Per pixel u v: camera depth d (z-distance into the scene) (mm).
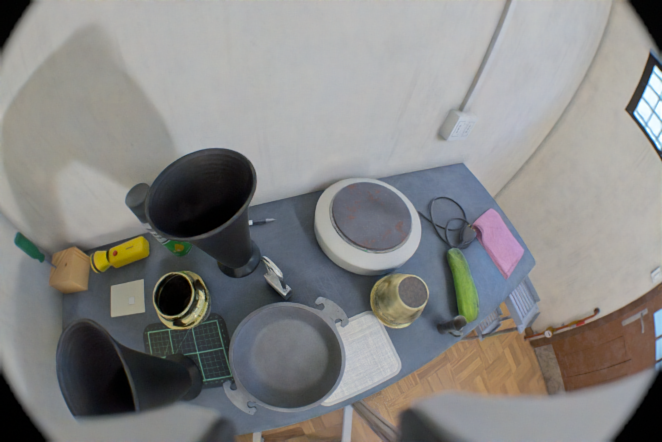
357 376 282
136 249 320
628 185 357
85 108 140
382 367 293
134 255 317
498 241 474
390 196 421
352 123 373
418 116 413
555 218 888
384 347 315
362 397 265
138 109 194
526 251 474
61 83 89
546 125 714
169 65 175
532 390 787
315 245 420
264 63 230
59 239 236
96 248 321
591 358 463
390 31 239
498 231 484
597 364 388
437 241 460
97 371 101
